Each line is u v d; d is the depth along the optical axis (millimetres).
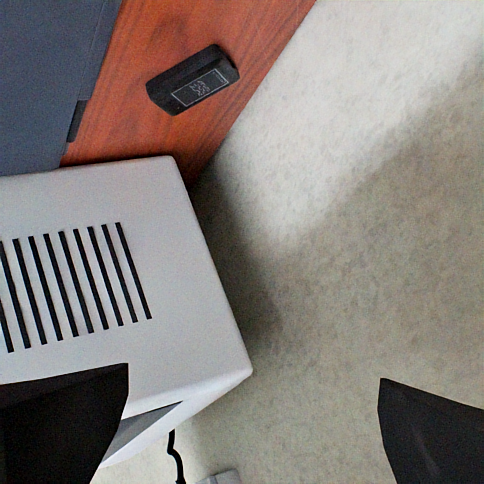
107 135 529
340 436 555
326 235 528
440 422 148
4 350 457
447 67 402
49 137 453
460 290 422
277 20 472
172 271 532
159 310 513
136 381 483
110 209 535
